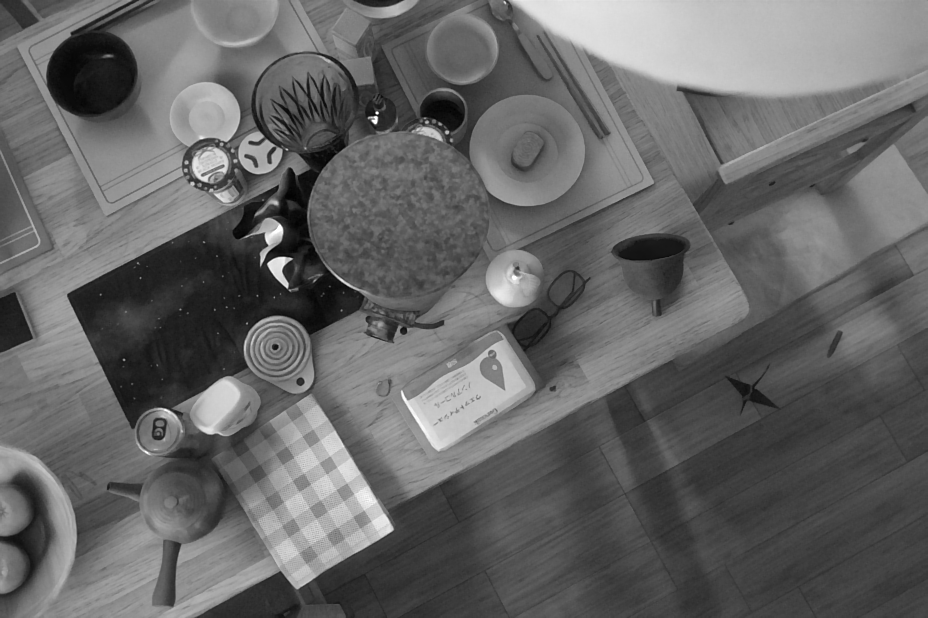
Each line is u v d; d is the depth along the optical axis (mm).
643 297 1373
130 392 1394
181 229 1428
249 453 1371
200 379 1397
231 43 1440
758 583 2060
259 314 1409
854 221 2162
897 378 2119
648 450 2100
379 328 1280
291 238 1381
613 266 1418
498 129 1434
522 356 1374
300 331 1398
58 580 1320
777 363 2125
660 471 2094
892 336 2132
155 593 1290
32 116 1453
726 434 2104
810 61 522
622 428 2107
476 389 1342
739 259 2152
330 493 1369
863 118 1471
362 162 1179
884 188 2173
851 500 2083
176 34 1466
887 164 2180
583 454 2100
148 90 1454
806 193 2172
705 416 2109
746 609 2053
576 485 2090
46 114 1454
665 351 1400
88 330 1407
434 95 1388
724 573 2063
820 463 2094
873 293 2145
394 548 2074
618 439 2103
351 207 1162
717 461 2096
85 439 1386
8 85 1460
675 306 1409
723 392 2117
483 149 1427
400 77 1455
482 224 1158
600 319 1407
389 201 1165
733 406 2112
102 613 1353
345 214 1159
